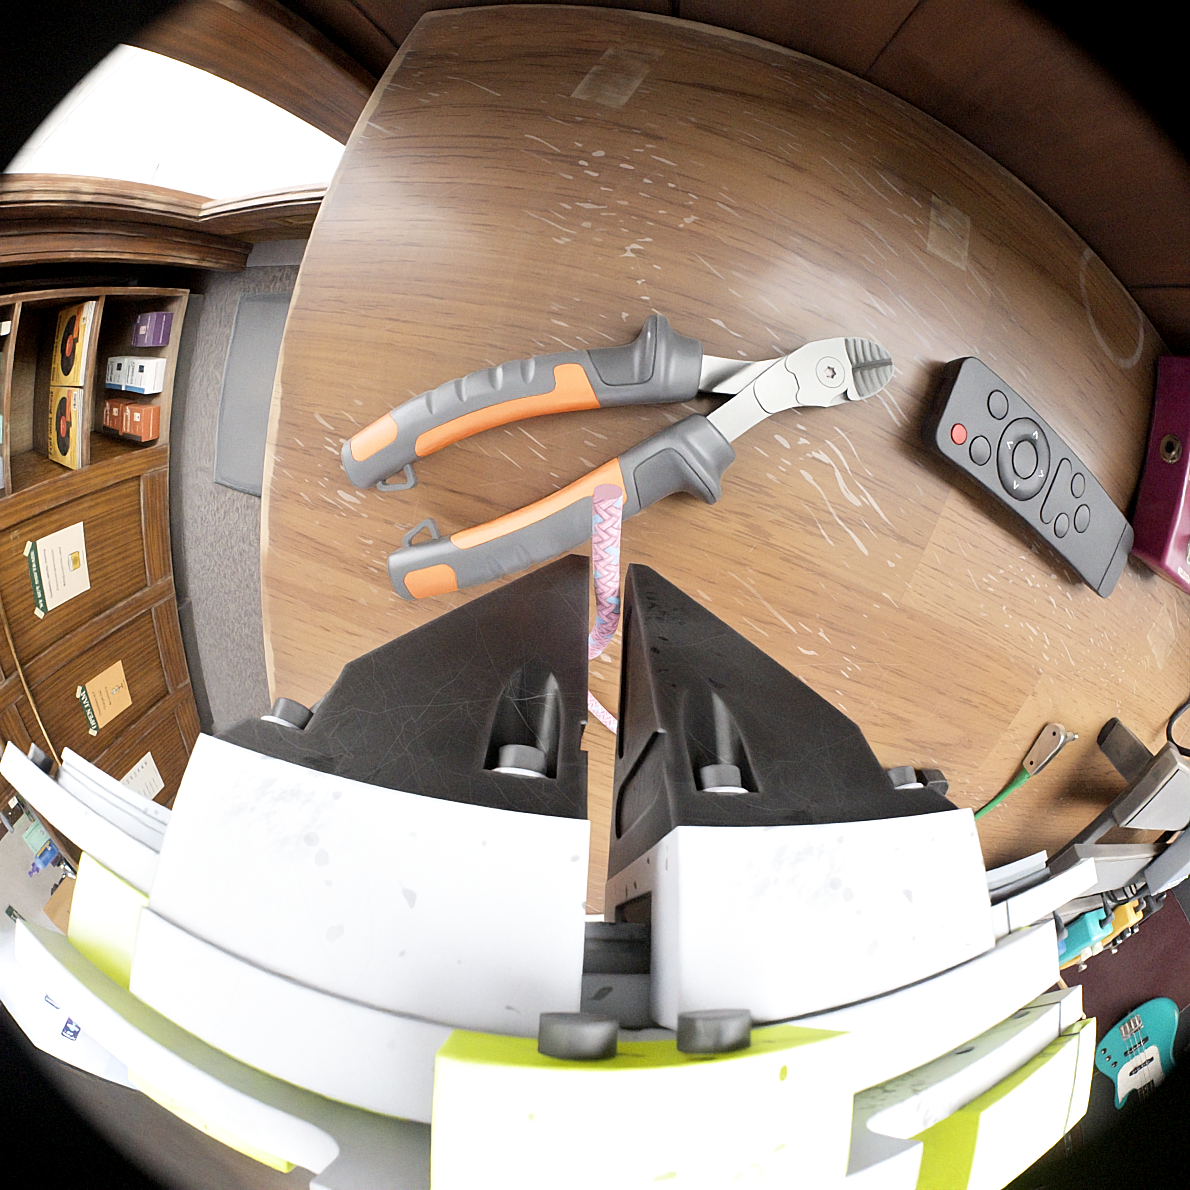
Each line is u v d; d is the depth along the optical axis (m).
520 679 0.060
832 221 0.116
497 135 0.112
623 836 0.064
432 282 0.139
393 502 0.174
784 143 0.105
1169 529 0.102
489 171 0.119
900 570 0.164
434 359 0.151
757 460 0.155
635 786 0.065
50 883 1.136
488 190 0.123
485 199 0.125
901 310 0.126
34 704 0.516
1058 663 0.171
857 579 0.168
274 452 0.169
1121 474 0.127
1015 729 0.189
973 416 0.122
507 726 0.055
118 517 0.787
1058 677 0.174
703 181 0.116
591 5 0.079
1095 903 0.208
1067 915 0.203
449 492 0.171
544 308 0.141
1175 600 0.142
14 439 0.512
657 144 0.111
